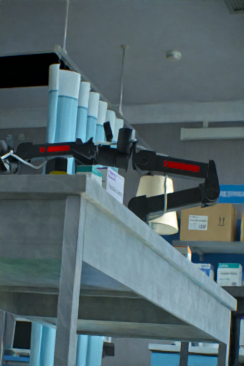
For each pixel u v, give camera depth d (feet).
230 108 22.530
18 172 17.245
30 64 21.537
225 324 11.839
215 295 11.074
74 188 6.955
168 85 21.891
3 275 8.552
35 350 15.637
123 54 19.890
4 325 16.719
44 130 24.798
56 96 16.426
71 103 16.682
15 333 22.909
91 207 7.206
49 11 18.666
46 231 7.205
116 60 20.779
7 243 7.332
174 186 22.900
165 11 18.036
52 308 11.147
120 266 7.871
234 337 17.173
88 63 21.147
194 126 22.988
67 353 6.784
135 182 23.370
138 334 12.336
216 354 19.713
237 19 17.966
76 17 18.801
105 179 8.382
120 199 8.639
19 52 20.968
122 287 8.431
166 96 22.623
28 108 24.704
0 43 20.575
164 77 21.428
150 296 8.701
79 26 19.216
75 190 6.948
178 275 9.638
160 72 21.159
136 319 10.665
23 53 20.924
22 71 22.033
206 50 19.624
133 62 20.774
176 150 23.067
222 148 22.559
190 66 20.594
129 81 21.944
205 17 18.069
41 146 11.677
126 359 22.535
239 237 21.933
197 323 10.431
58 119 16.643
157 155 9.665
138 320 10.652
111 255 7.653
